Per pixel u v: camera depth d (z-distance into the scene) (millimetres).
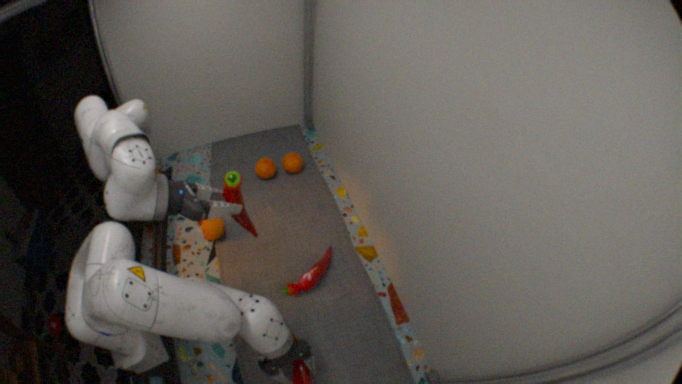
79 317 231
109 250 233
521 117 212
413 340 556
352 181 791
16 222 862
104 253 225
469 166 317
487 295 313
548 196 198
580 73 121
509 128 233
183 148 974
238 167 922
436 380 457
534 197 218
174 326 211
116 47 524
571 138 155
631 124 82
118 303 160
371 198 680
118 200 263
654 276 58
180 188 367
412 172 464
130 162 256
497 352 286
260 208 806
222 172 901
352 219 800
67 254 1220
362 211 767
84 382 645
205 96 847
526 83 190
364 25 466
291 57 860
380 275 680
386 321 591
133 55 585
